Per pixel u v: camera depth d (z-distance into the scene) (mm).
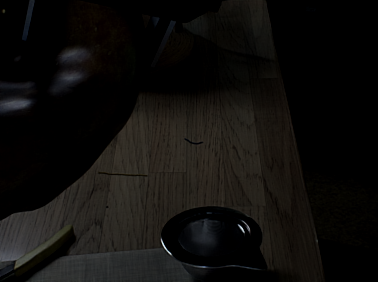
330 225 2263
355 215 2301
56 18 508
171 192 854
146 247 774
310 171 2504
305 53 3259
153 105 1024
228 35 1211
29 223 812
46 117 432
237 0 1336
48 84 463
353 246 2179
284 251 764
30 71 477
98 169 896
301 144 2646
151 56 503
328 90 2974
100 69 469
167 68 1086
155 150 928
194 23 1254
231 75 1093
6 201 414
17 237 792
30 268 746
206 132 961
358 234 2224
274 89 1054
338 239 2207
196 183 867
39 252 753
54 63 482
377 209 2323
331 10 3384
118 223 808
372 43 3279
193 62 1131
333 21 3280
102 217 818
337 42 3279
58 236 774
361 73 3090
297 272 737
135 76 468
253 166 894
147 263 752
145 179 877
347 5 3292
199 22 1257
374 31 3226
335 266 2109
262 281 728
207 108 1013
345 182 2447
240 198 841
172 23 473
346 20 3286
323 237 2216
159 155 919
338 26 3234
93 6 498
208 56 1148
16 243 784
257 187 858
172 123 982
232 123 979
